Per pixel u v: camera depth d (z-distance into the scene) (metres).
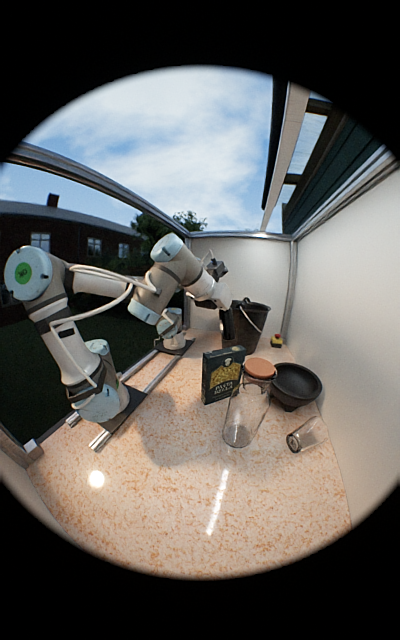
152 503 0.129
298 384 0.423
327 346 0.380
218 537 0.070
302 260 0.639
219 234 0.832
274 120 0.200
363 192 0.121
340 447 0.170
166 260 0.218
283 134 0.102
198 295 0.310
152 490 0.157
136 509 0.109
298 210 0.731
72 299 5.599
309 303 0.564
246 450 0.259
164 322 0.567
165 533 0.073
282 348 0.808
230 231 0.805
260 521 0.089
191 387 0.499
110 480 0.153
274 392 0.376
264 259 0.827
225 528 0.087
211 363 0.368
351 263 0.253
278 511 0.100
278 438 0.277
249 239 0.817
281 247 0.765
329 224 0.328
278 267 0.812
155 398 0.430
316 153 0.266
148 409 0.381
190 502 0.142
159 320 0.573
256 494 0.148
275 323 0.922
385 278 0.136
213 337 0.968
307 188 0.501
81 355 0.179
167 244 0.202
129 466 0.199
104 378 0.205
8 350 1.411
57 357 0.147
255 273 0.874
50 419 0.739
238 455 0.248
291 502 0.109
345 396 0.232
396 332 0.111
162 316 0.574
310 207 0.537
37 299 0.110
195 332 1.048
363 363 0.197
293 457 0.212
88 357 0.192
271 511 0.104
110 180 0.250
